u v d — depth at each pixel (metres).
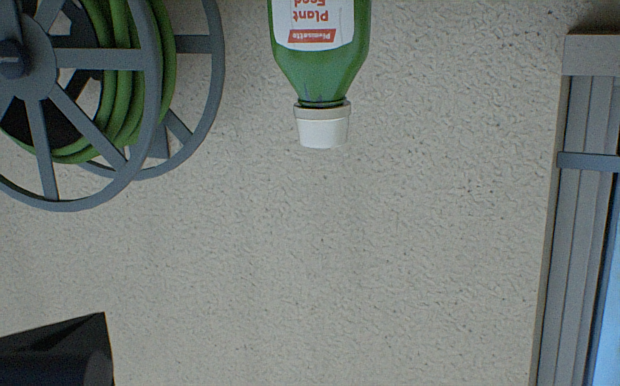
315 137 0.630
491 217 0.785
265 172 0.893
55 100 0.732
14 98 0.832
